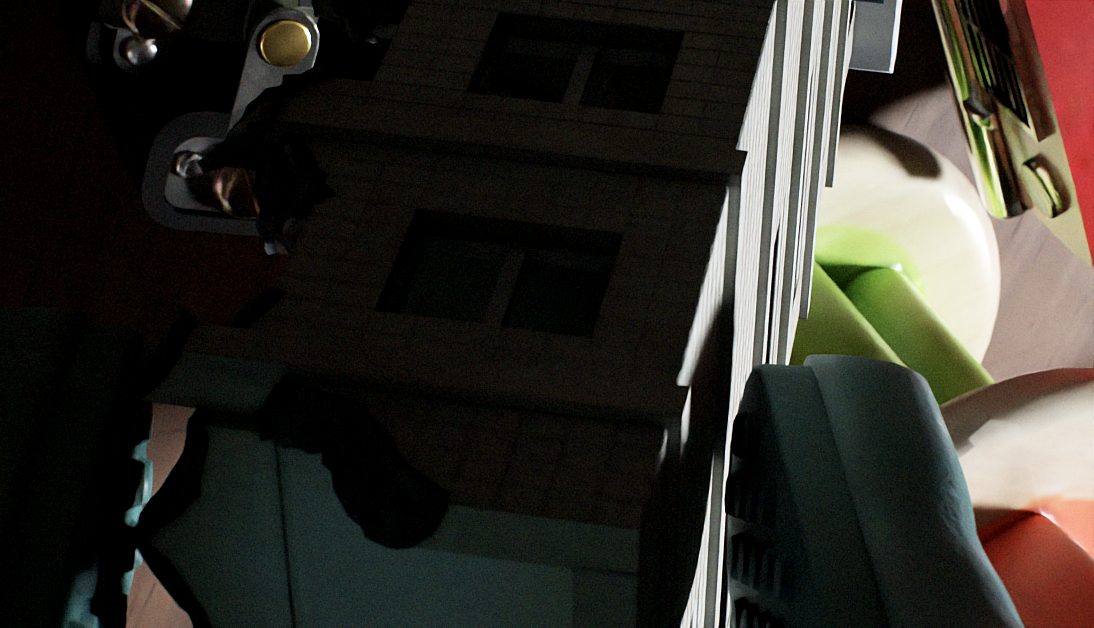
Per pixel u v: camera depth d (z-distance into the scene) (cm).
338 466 12.8
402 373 12.9
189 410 38.0
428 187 14.3
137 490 14.5
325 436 12.9
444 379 12.8
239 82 29.7
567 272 14.9
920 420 14.2
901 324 39.1
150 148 29.7
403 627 13.8
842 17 23.8
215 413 13.2
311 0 27.9
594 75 16.6
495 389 12.8
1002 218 39.3
